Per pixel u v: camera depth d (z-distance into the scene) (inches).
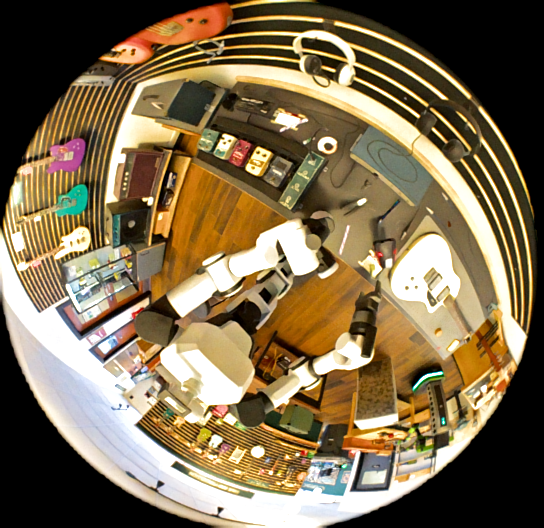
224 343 17.52
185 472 33.37
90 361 69.26
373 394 47.72
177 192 71.02
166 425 59.23
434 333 22.20
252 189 28.37
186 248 85.39
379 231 22.62
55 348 30.18
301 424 44.81
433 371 47.00
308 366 20.97
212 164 27.91
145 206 61.04
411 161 14.32
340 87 12.24
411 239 20.42
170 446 46.68
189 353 13.85
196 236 79.35
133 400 162.47
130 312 109.57
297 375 21.11
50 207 17.80
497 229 6.10
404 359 57.73
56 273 31.63
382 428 37.68
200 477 34.17
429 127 5.93
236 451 63.55
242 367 16.96
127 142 38.43
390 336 57.82
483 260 12.89
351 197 22.66
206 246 78.87
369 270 25.37
